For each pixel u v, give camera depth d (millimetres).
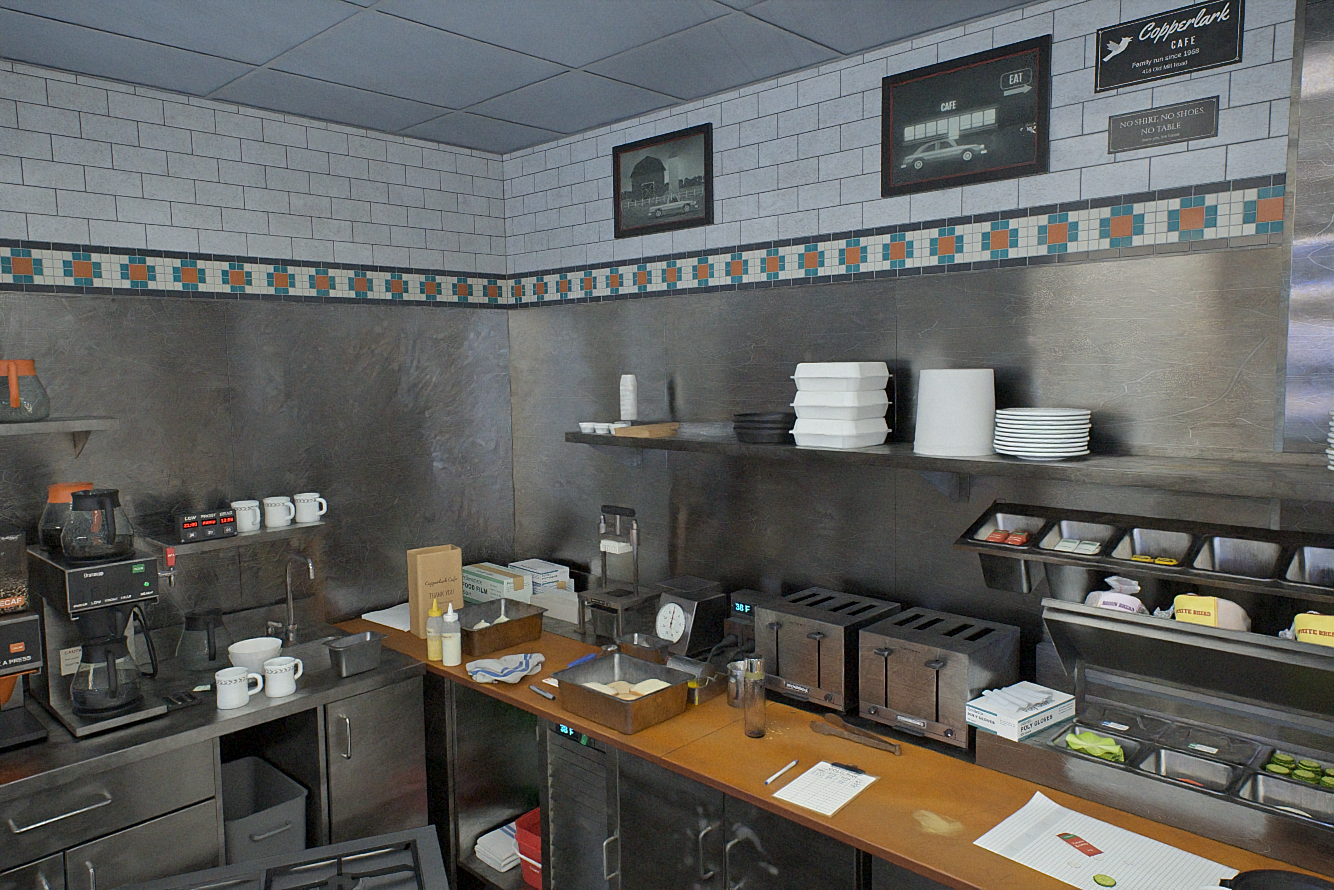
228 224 3092
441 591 3224
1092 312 2279
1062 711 2180
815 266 2831
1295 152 1972
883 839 1828
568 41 2526
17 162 2671
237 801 2953
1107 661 2215
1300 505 2015
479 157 3798
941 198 2530
